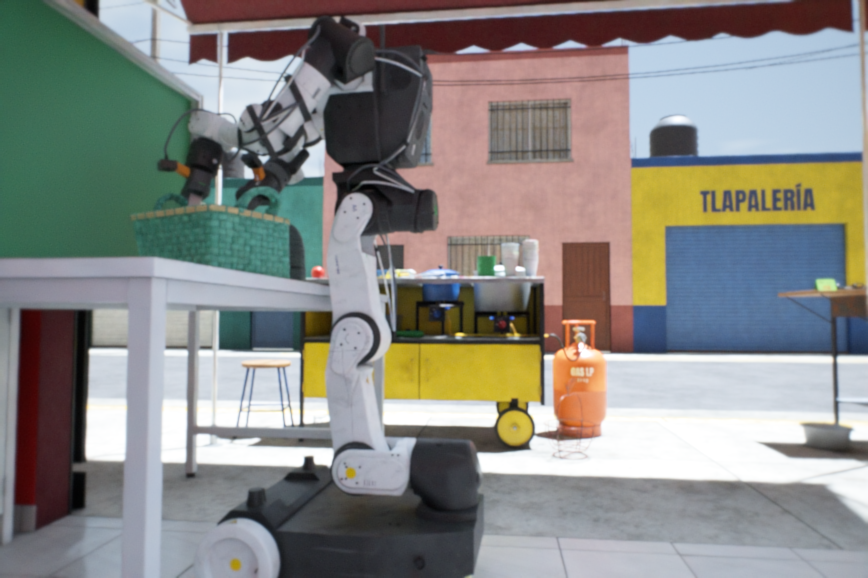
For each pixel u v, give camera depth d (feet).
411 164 5.393
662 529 6.132
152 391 2.739
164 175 7.667
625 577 5.008
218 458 9.132
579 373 10.706
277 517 4.714
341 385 5.042
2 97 5.208
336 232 5.078
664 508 6.802
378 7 9.970
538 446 10.015
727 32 9.440
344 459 4.942
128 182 6.937
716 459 9.132
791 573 5.091
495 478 8.041
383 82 4.904
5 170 5.236
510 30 9.849
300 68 4.577
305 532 4.537
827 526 6.230
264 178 5.253
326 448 9.833
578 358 10.513
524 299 10.858
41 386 6.135
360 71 4.659
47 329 6.219
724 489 7.552
